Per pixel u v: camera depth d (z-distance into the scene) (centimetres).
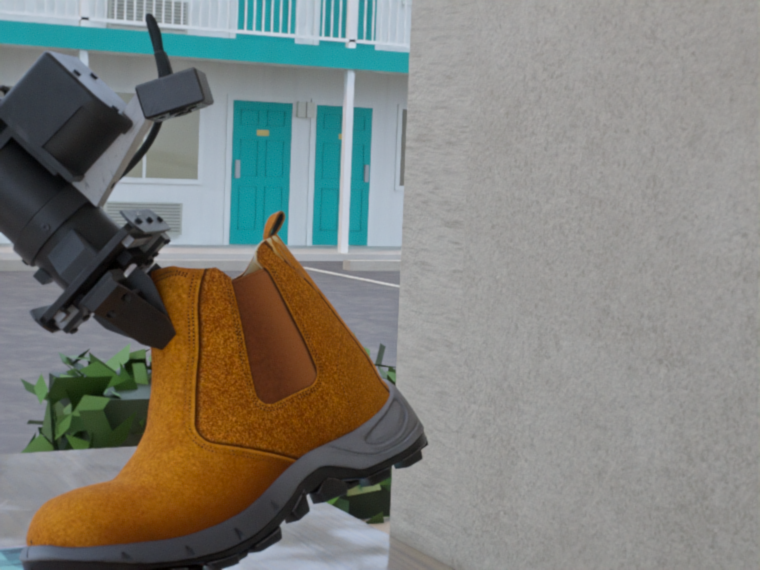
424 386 181.2
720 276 133.8
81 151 94.7
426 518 181.0
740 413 131.6
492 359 167.6
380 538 176.9
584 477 152.2
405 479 185.6
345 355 99.7
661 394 141.2
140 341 93.6
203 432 92.7
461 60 173.1
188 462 91.2
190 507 89.6
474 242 170.8
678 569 139.2
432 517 179.7
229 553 90.2
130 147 96.2
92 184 96.3
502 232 165.6
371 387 100.8
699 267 136.3
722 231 133.5
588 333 151.5
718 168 133.9
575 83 153.2
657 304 141.7
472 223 171.2
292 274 99.1
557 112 156.1
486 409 168.7
